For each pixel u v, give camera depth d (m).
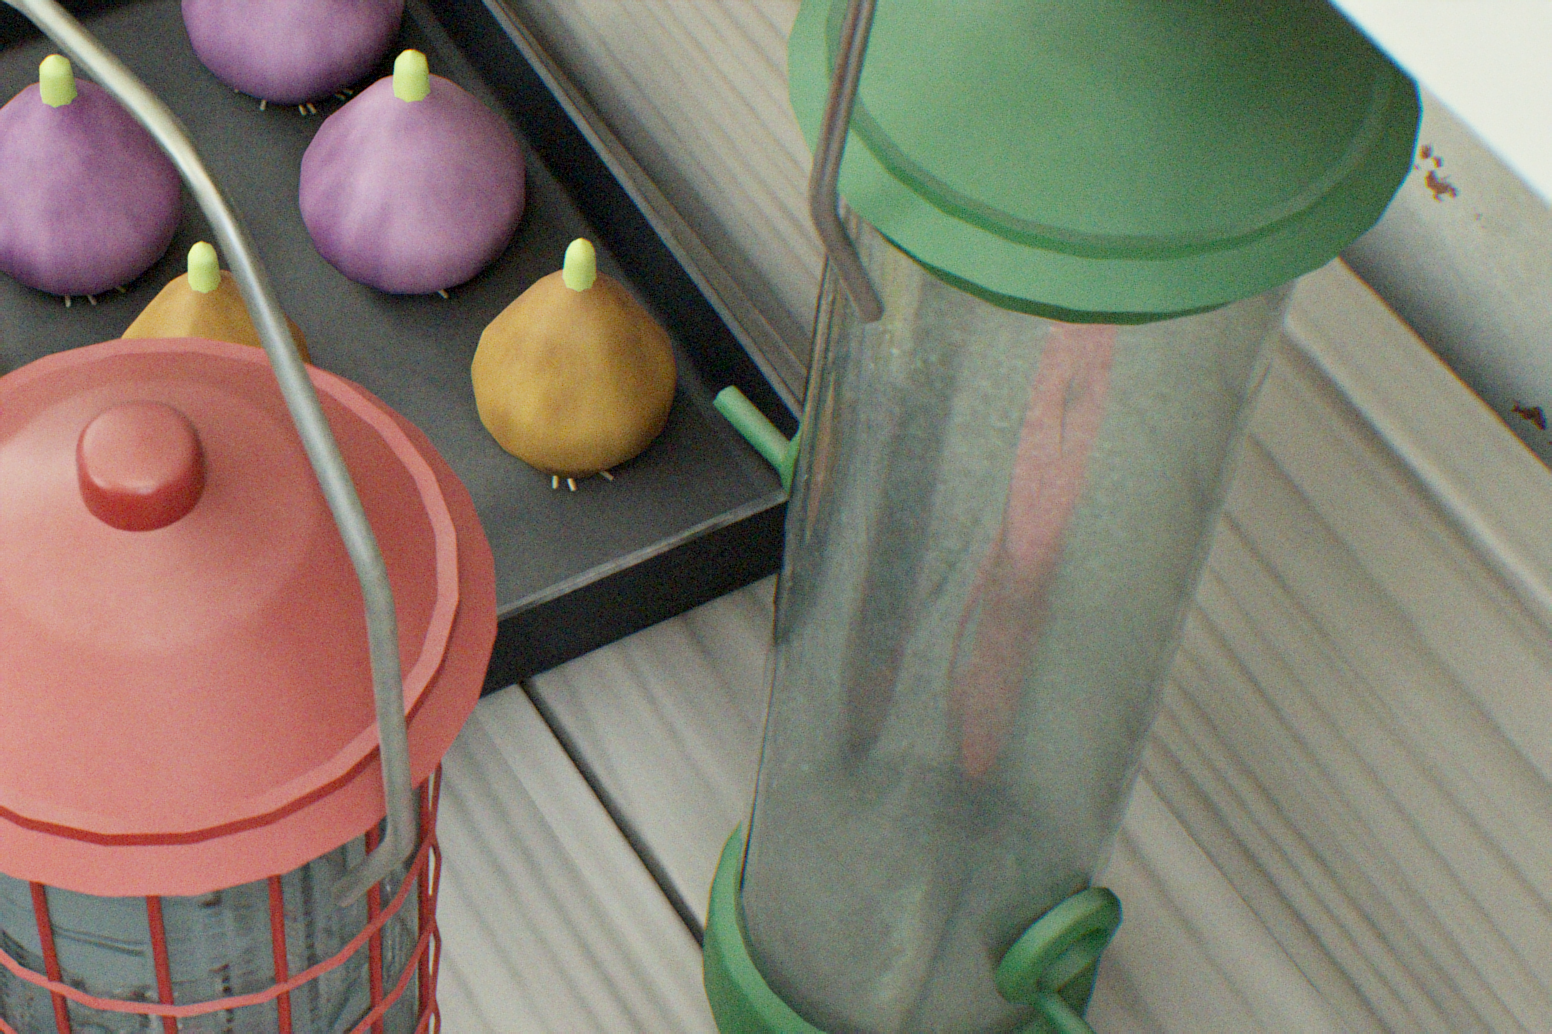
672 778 0.656
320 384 0.441
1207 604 0.595
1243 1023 0.614
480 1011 0.628
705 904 0.638
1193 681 0.611
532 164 0.752
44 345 0.732
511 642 0.655
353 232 0.706
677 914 0.638
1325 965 0.608
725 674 0.670
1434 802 0.551
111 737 0.402
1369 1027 0.602
